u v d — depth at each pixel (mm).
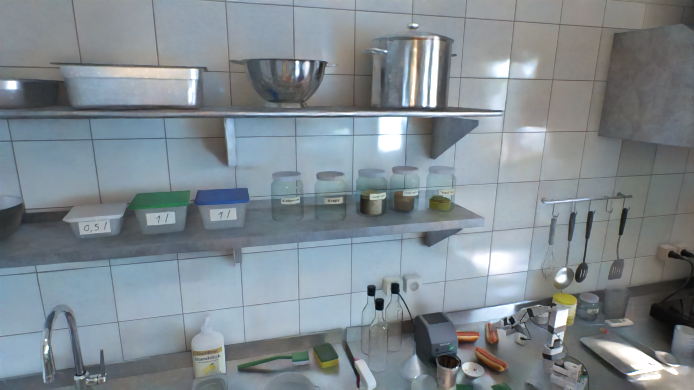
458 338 1598
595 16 1573
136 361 1388
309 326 1556
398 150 1483
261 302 1478
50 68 1138
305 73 1070
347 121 1405
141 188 1276
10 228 1039
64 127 1180
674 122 1413
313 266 1500
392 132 1460
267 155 1358
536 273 1803
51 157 1189
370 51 1212
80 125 1190
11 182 1177
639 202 1870
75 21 1128
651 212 1906
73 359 1345
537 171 1673
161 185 1290
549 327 1363
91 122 1196
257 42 1266
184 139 1276
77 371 1271
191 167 1302
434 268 1649
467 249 1671
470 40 1457
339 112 1067
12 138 1152
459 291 1711
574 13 1545
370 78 1391
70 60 1145
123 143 1232
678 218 1965
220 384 1302
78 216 1065
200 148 1296
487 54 1488
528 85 1565
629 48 1555
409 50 1128
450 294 1702
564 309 1346
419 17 1386
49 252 996
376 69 1205
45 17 1107
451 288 1696
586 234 1747
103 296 1323
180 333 1423
